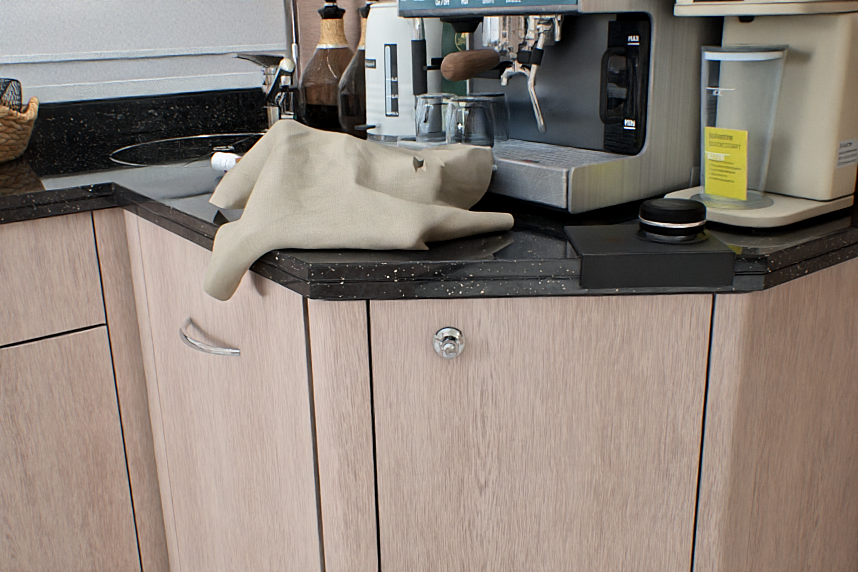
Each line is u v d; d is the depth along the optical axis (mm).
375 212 894
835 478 1079
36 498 1360
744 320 868
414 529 944
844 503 1113
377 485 951
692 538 942
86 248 1320
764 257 838
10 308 1272
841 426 1056
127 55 1830
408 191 951
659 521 936
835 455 1064
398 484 927
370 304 867
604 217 1003
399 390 894
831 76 929
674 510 932
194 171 1379
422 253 872
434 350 878
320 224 895
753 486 955
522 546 948
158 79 1887
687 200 898
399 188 956
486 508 934
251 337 1031
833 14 914
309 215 906
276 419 1018
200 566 1382
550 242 901
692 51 1029
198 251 1116
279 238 889
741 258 838
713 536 940
